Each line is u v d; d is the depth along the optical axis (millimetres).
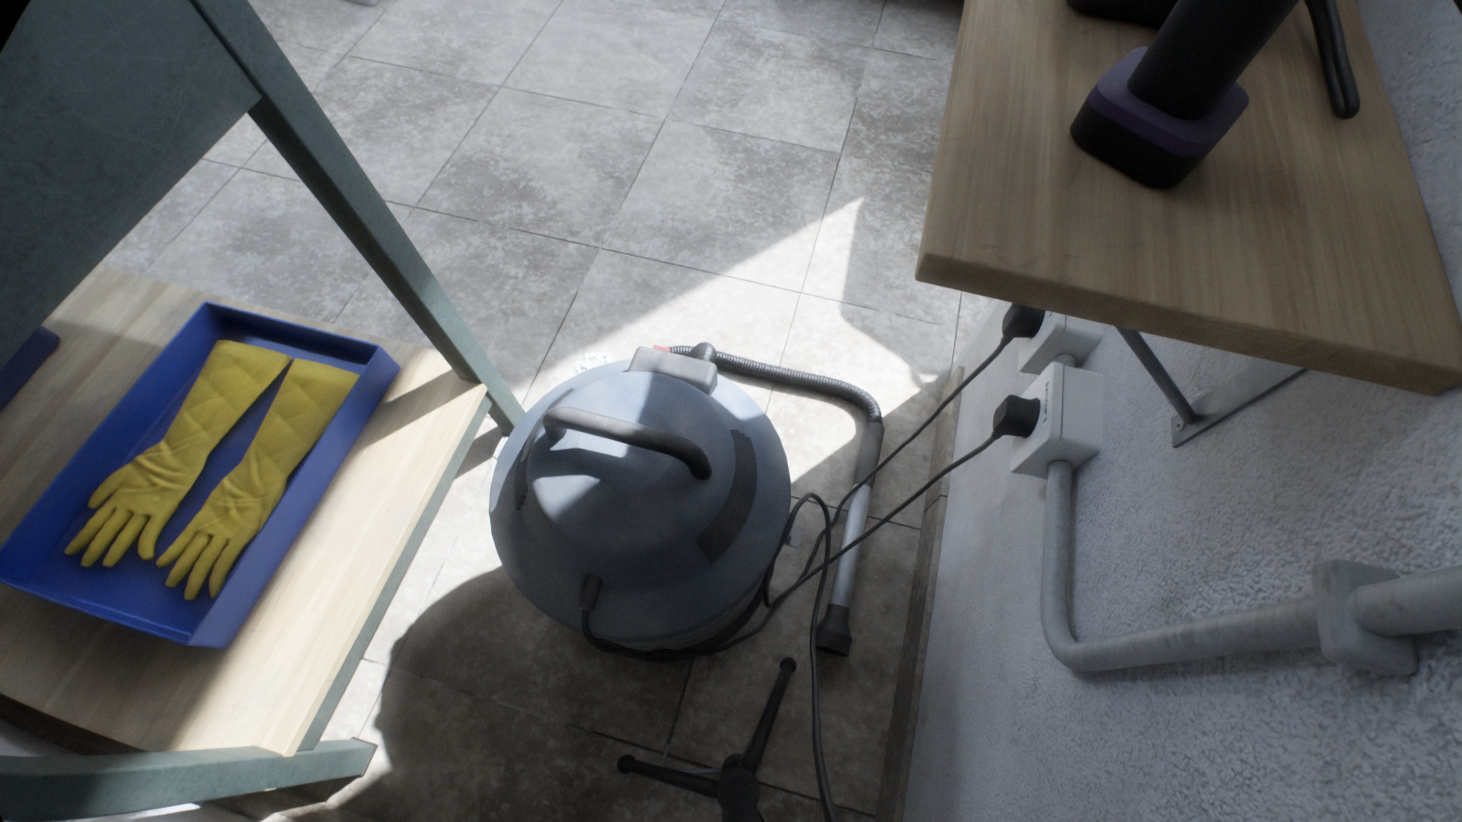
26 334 373
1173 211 259
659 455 575
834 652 926
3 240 350
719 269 1263
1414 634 225
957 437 982
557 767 856
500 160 1394
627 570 570
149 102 407
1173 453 400
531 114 1467
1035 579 559
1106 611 430
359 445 853
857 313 1221
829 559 781
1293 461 301
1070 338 558
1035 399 546
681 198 1352
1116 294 238
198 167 1364
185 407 850
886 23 1666
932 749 714
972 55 304
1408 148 280
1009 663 567
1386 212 261
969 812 568
